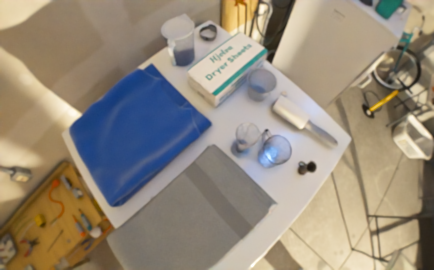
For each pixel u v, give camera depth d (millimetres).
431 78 1434
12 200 735
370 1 783
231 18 1186
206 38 626
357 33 912
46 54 511
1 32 341
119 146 480
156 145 483
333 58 1178
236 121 531
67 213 847
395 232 1534
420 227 988
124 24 691
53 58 543
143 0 669
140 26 762
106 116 508
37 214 825
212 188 391
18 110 537
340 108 2075
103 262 1443
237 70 506
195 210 376
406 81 1925
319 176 478
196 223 367
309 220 1636
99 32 628
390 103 2135
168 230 359
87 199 884
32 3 367
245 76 541
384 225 1574
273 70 596
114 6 595
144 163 442
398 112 2088
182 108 528
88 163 453
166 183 469
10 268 673
